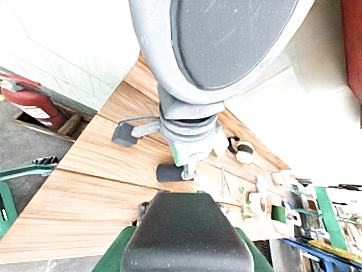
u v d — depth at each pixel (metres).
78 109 0.883
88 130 0.250
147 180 0.299
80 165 0.227
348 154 0.638
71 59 0.464
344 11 0.209
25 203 0.655
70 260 0.699
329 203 3.248
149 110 0.360
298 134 0.577
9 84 0.437
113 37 0.352
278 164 0.958
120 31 0.333
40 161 0.662
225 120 0.575
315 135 0.556
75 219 0.204
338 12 0.221
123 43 0.362
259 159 0.822
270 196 0.768
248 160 0.564
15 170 0.508
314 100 0.394
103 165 0.250
